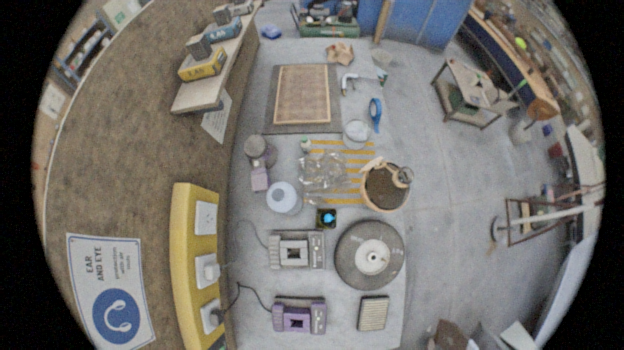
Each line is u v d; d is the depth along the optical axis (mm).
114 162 171
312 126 730
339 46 809
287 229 613
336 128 728
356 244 527
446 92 1781
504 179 1587
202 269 326
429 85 1997
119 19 954
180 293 260
